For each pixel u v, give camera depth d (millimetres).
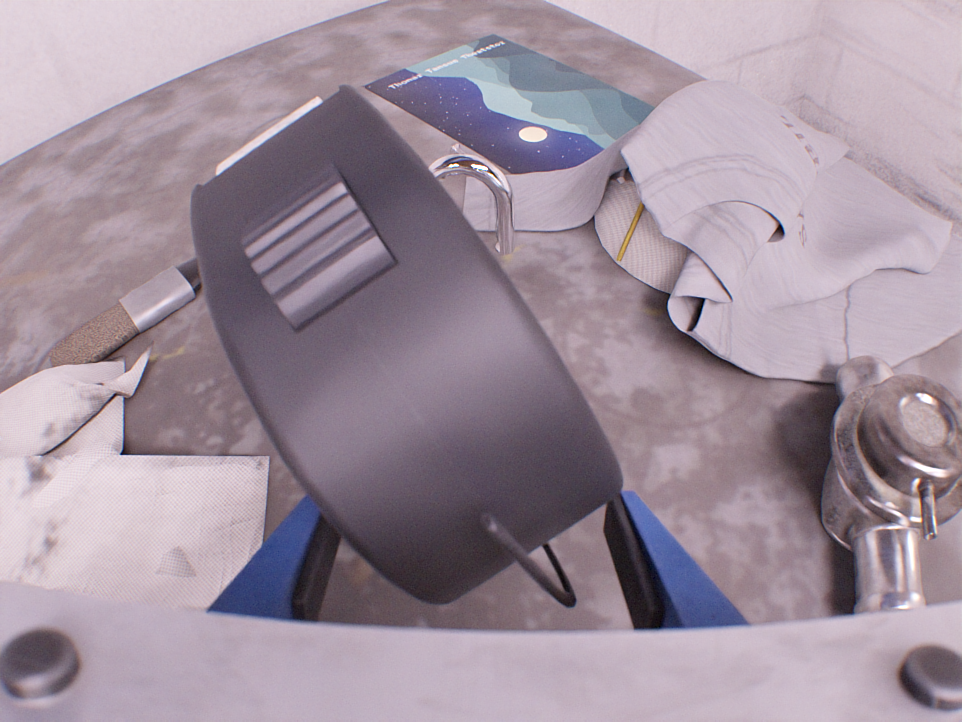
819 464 256
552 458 81
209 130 435
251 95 463
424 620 226
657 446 266
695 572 89
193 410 285
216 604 76
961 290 312
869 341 292
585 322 308
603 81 451
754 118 283
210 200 97
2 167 440
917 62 900
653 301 315
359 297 77
